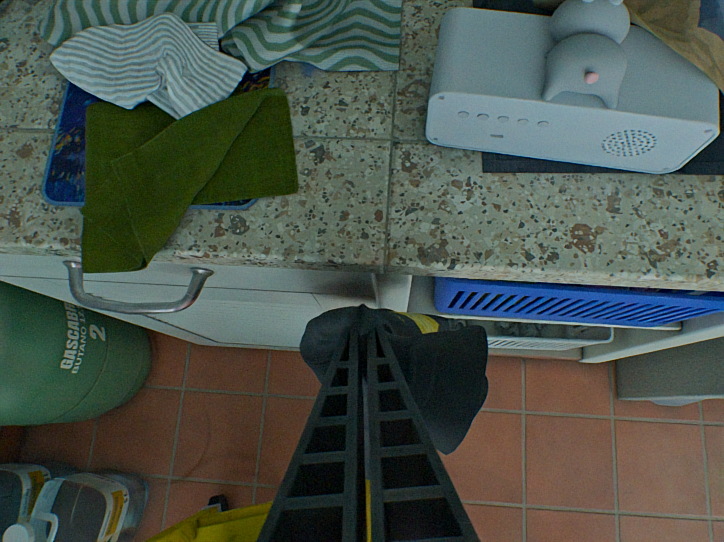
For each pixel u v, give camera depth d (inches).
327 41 15.50
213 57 14.94
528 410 46.35
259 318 30.20
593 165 14.10
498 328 46.74
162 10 15.54
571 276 13.72
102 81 14.42
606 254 13.56
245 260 14.38
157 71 13.93
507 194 14.14
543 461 45.15
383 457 3.34
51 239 14.47
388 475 3.43
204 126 14.26
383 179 14.44
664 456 44.73
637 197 13.93
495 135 13.64
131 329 44.25
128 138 14.72
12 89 15.90
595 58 10.86
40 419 36.85
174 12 15.64
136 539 45.09
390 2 15.83
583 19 11.08
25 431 48.05
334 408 4.10
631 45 12.08
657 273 13.36
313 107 15.16
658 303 22.80
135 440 47.36
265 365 48.61
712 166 14.03
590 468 44.80
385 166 14.54
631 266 13.44
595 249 13.61
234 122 14.36
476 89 12.00
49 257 18.17
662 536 43.07
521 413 46.37
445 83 12.13
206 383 48.43
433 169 14.45
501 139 13.70
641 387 41.70
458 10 12.64
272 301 23.60
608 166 14.00
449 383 5.31
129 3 15.26
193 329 37.59
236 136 14.60
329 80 15.38
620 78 11.18
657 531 43.19
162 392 48.40
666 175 14.06
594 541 43.25
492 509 44.33
